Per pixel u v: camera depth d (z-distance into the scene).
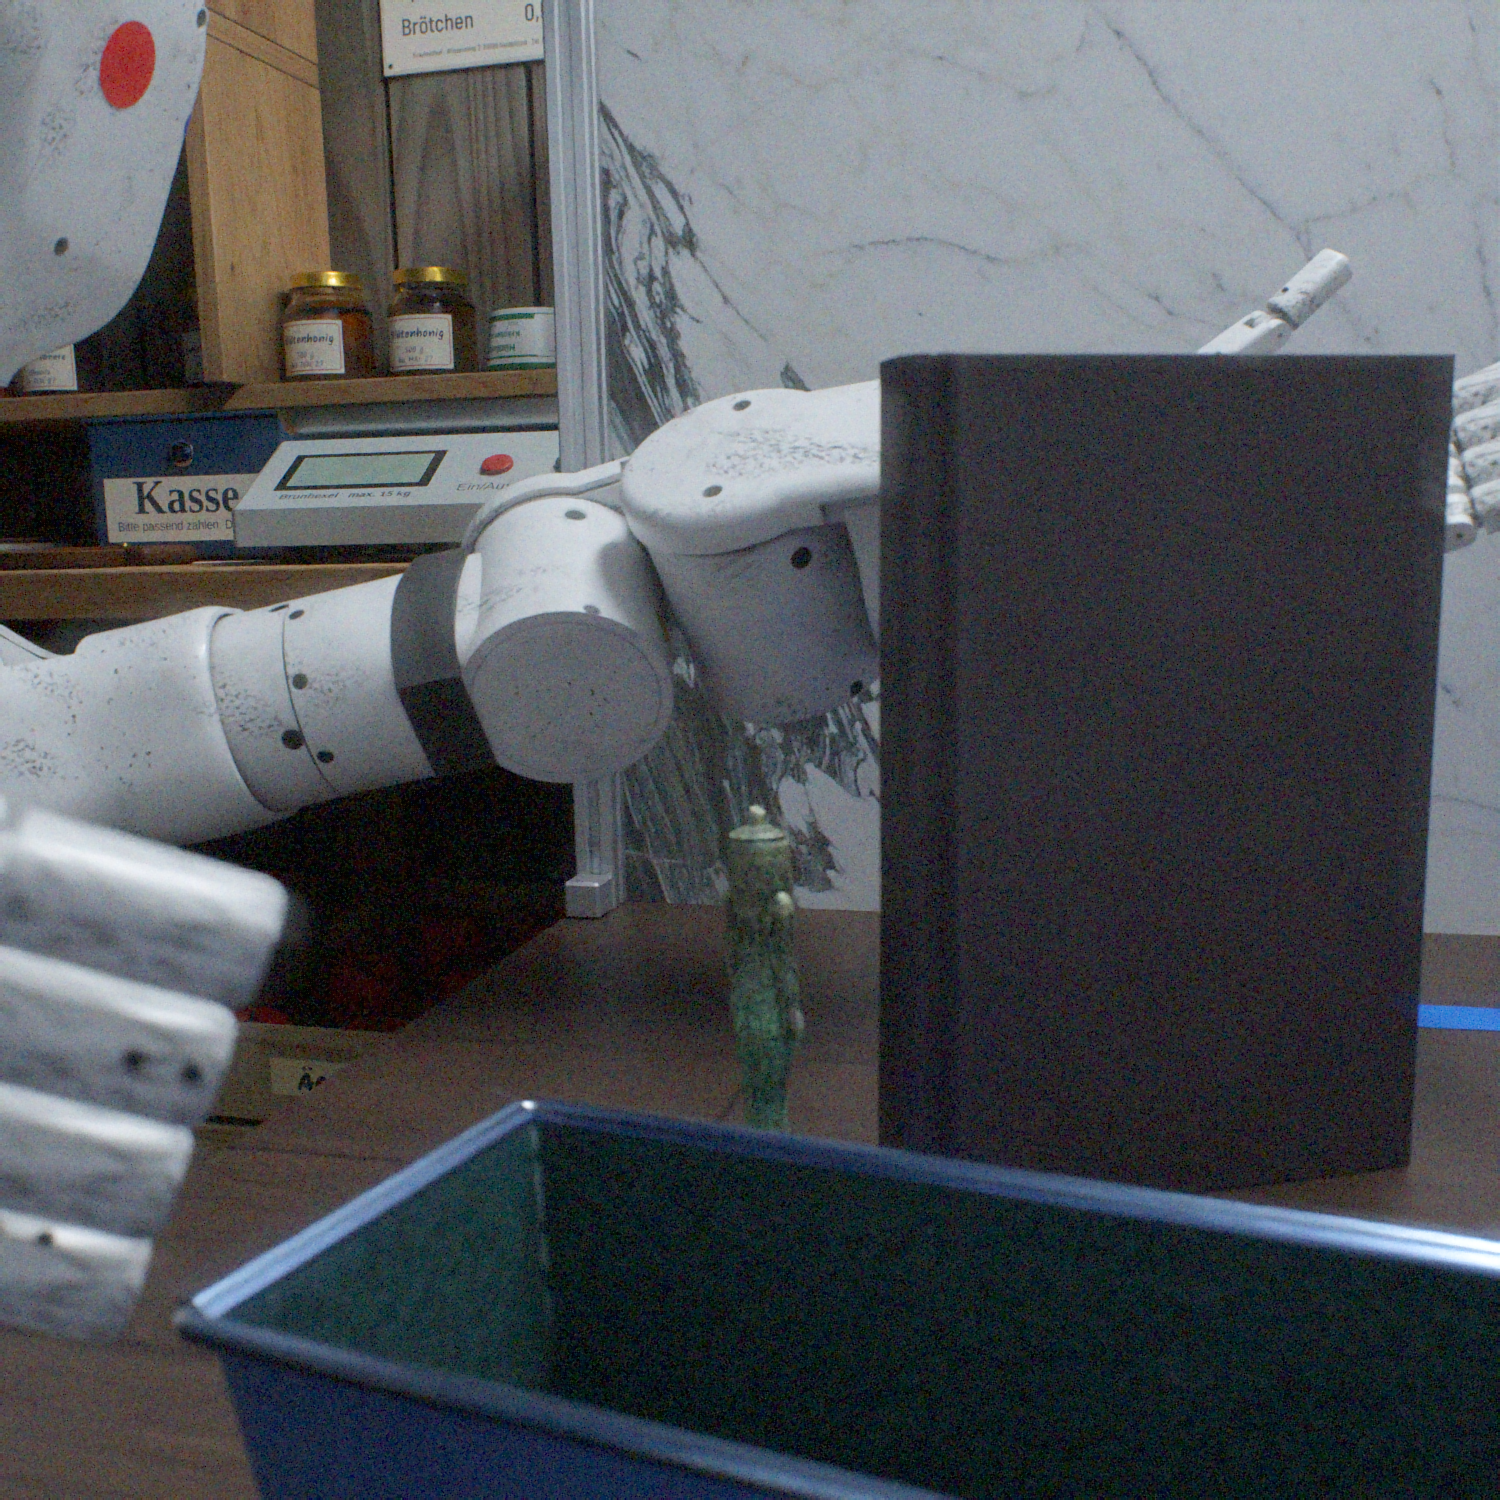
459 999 0.634
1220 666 0.410
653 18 0.717
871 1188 0.272
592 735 0.576
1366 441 0.409
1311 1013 0.434
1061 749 0.404
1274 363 0.400
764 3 0.704
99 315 0.618
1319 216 0.663
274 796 0.586
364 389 1.378
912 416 0.385
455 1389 0.202
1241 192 0.669
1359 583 0.416
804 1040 0.573
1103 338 0.693
